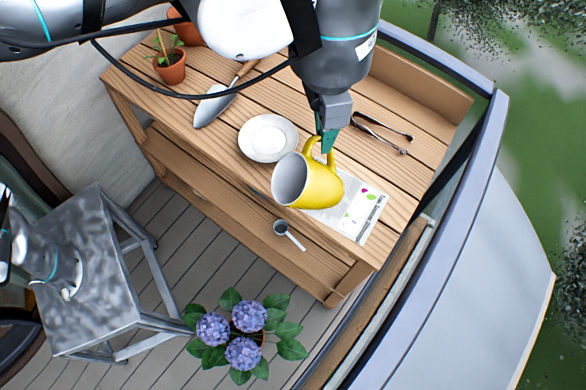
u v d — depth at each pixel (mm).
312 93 398
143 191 1450
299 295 1251
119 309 693
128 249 1196
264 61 827
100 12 211
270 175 669
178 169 1092
